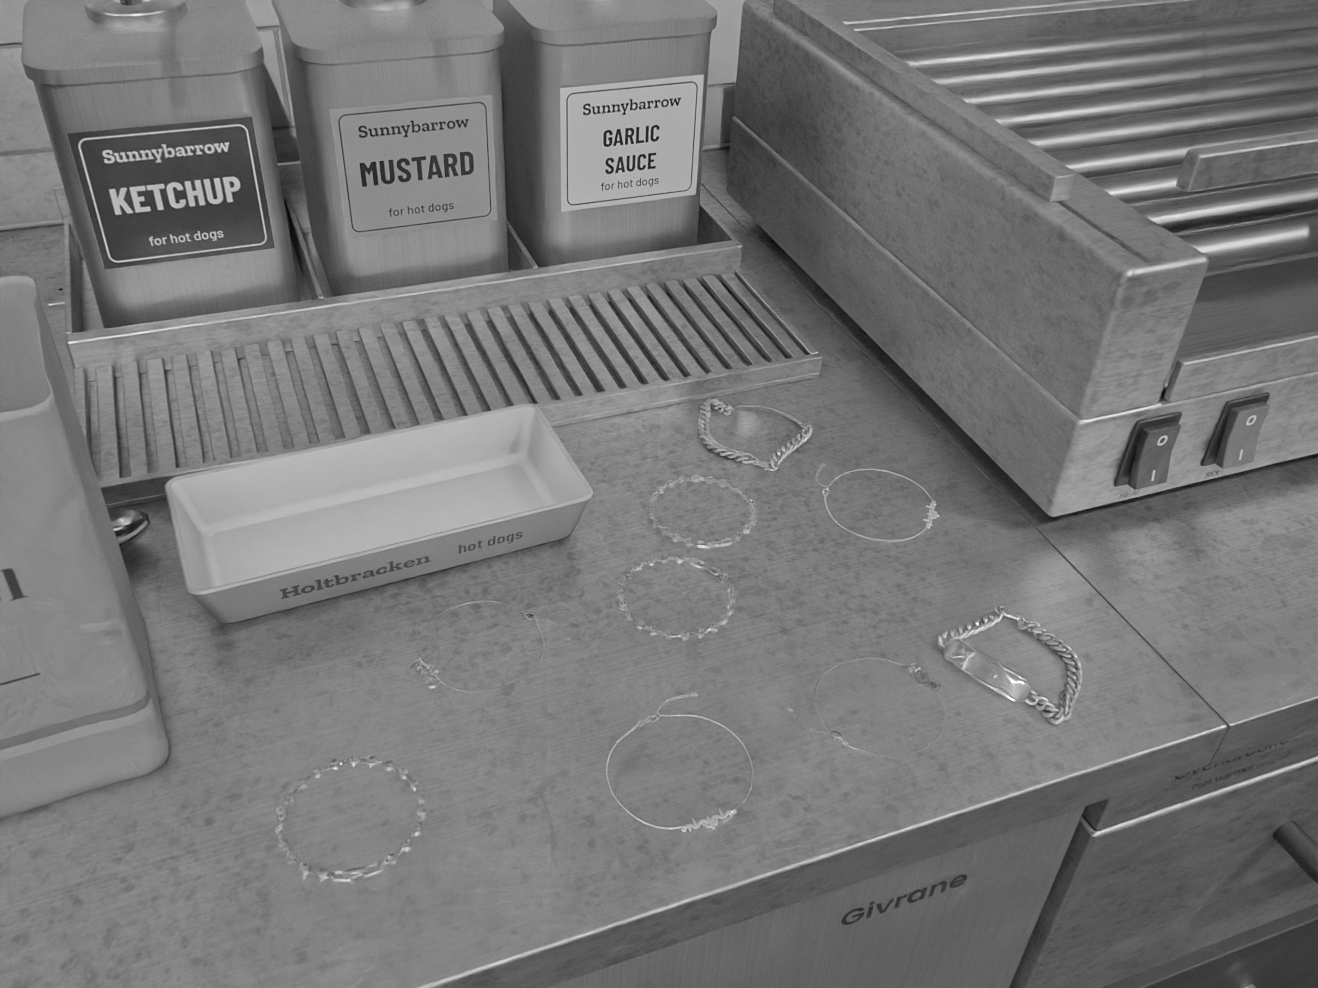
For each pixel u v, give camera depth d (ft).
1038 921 2.246
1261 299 2.332
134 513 2.074
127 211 2.332
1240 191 2.249
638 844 1.634
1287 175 1.846
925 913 1.964
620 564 2.083
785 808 1.691
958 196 2.209
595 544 2.122
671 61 2.562
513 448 2.280
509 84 2.734
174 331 2.430
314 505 2.149
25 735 1.562
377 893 1.559
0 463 1.332
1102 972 2.425
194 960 1.478
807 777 1.736
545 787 1.703
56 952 1.479
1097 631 2.001
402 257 2.603
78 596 1.471
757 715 1.824
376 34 2.330
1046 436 2.104
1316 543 2.209
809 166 2.719
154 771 1.698
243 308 2.539
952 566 2.115
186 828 1.626
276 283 2.538
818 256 2.762
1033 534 2.195
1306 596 2.092
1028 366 2.114
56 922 1.511
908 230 2.388
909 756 1.774
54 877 1.560
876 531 2.183
